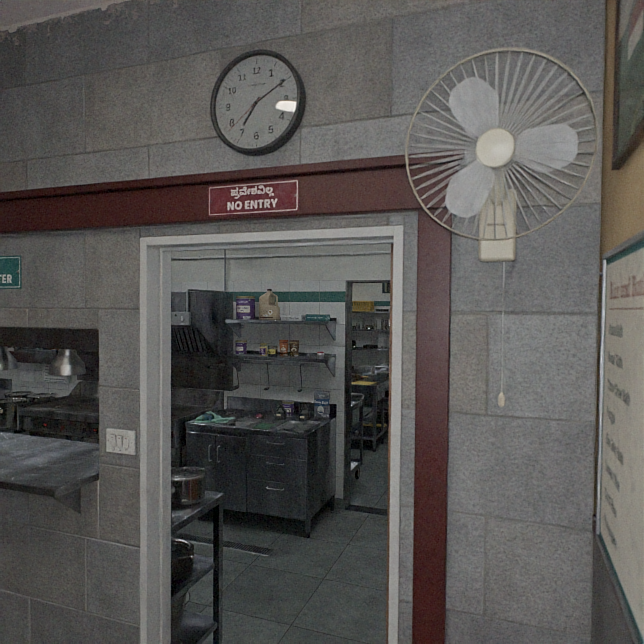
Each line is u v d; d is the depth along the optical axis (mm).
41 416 4904
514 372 1526
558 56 1467
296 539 4160
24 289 2174
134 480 2005
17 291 2188
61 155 2093
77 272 2076
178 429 4447
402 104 1619
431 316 1574
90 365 2338
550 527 1503
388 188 1589
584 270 1457
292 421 4505
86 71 2037
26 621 2216
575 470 1477
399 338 1639
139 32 1948
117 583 2045
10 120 2179
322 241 1798
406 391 1637
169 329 2100
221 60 1836
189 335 5034
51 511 2153
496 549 1555
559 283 1480
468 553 1584
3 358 2319
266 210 1728
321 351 4616
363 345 9882
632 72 1024
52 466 2144
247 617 3104
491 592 1563
